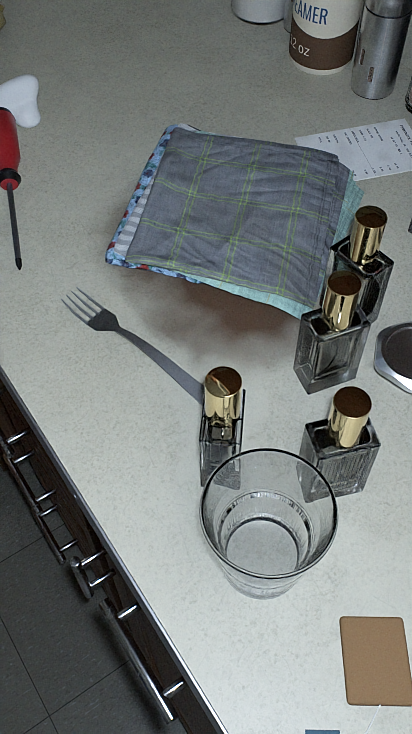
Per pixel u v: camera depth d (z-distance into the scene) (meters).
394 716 0.479
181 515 0.557
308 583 0.528
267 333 0.654
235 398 0.482
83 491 0.569
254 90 0.850
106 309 0.666
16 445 1.537
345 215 0.725
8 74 0.868
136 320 0.662
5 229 0.727
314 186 0.719
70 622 1.404
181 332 0.655
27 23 0.926
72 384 0.624
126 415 0.607
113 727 1.303
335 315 0.541
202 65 0.877
